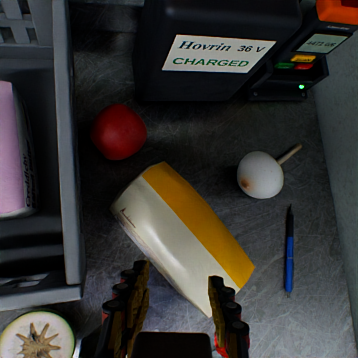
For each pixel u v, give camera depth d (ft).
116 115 1.244
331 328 1.608
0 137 1.069
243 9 0.965
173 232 1.226
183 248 1.227
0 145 1.065
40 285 0.849
